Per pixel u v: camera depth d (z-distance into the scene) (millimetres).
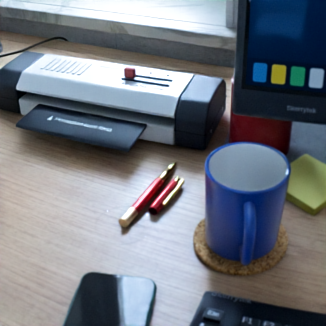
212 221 471
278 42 490
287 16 482
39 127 695
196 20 922
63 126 694
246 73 509
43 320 429
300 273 447
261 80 503
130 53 973
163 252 502
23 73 776
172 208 565
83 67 776
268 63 498
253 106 512
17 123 710
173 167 625
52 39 1041
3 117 786
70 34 1071
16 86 771
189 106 657
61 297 455
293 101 494
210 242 484
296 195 542
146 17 956
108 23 963
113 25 958
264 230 451
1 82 783
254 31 498
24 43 1059
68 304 446
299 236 496
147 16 963
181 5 1003
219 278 459
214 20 915
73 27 1061
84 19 988
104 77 740
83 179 630
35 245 525
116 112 717
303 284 433
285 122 604
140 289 446
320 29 470
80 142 708
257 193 430
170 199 569
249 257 418
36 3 1086
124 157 667
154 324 416
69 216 567
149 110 674
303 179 566
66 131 681
